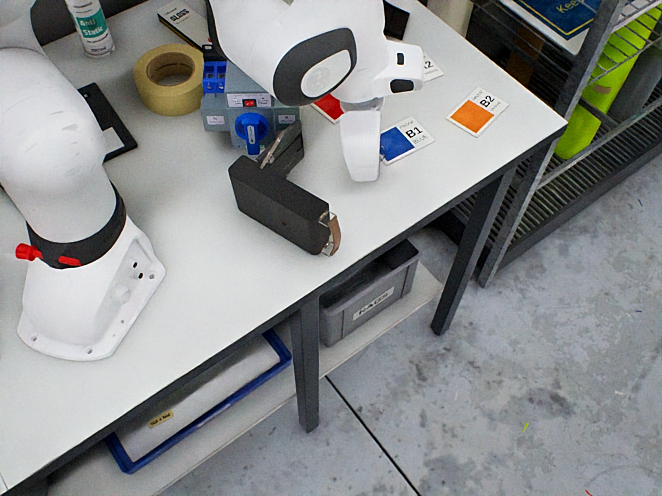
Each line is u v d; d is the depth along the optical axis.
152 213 0.981
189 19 1.180
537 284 1.955
